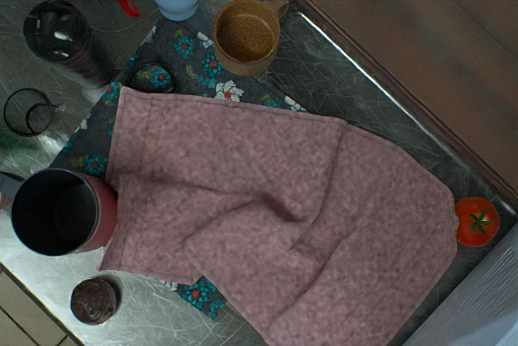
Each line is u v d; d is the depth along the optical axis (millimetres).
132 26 1009
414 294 976
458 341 802
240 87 998
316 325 970
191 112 990
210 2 1012
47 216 941
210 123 990
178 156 986
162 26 1005
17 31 1007
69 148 990
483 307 822
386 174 971
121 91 965
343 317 973
